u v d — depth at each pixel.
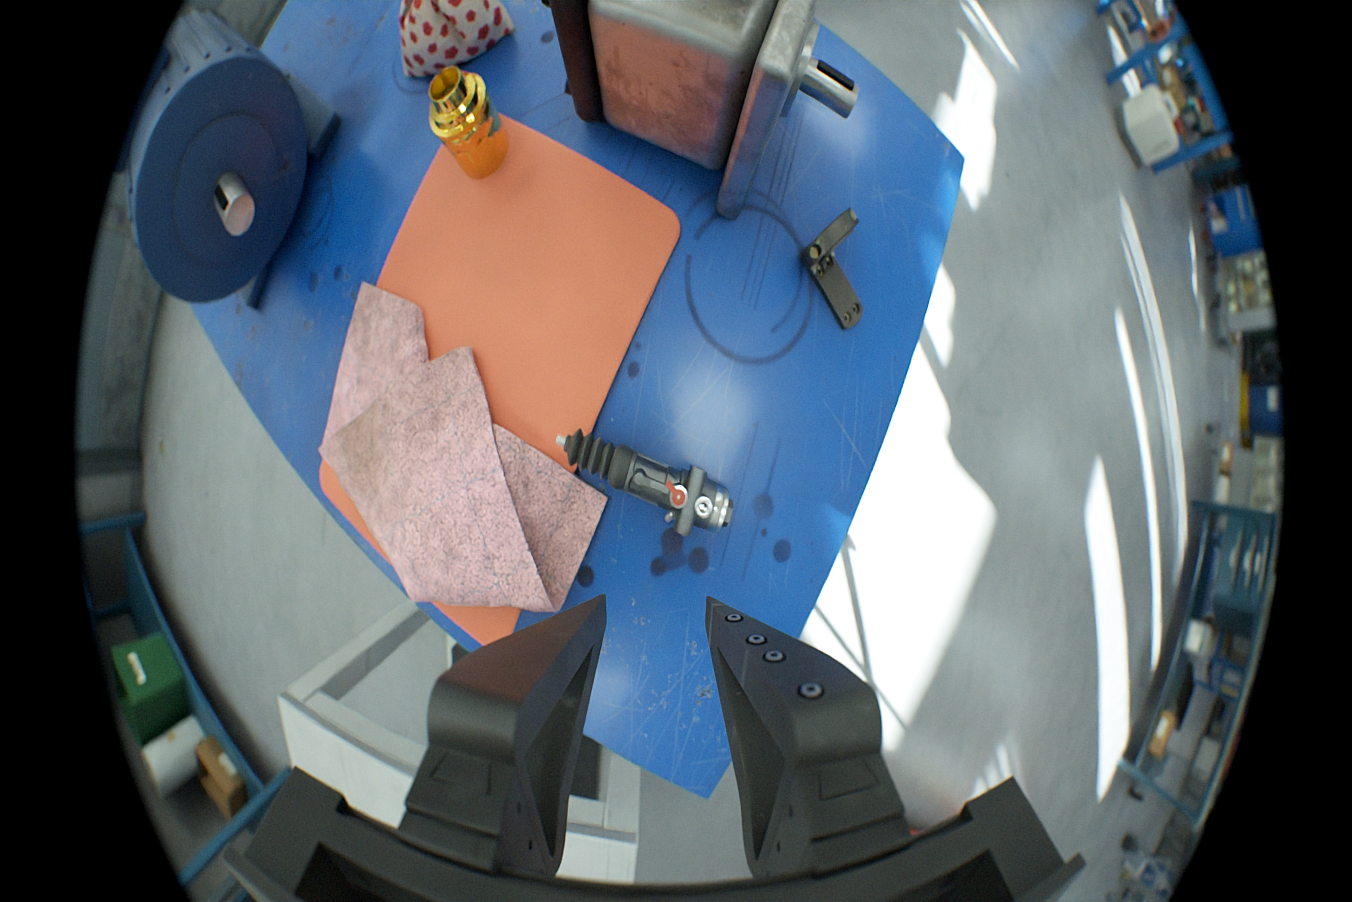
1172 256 1.207
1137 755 1.328
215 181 0.112
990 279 1.066
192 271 0.122
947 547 1.076
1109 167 1.126
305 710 0.287
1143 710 1.295
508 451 0.226
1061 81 1.090
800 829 0.055
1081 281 1.107
